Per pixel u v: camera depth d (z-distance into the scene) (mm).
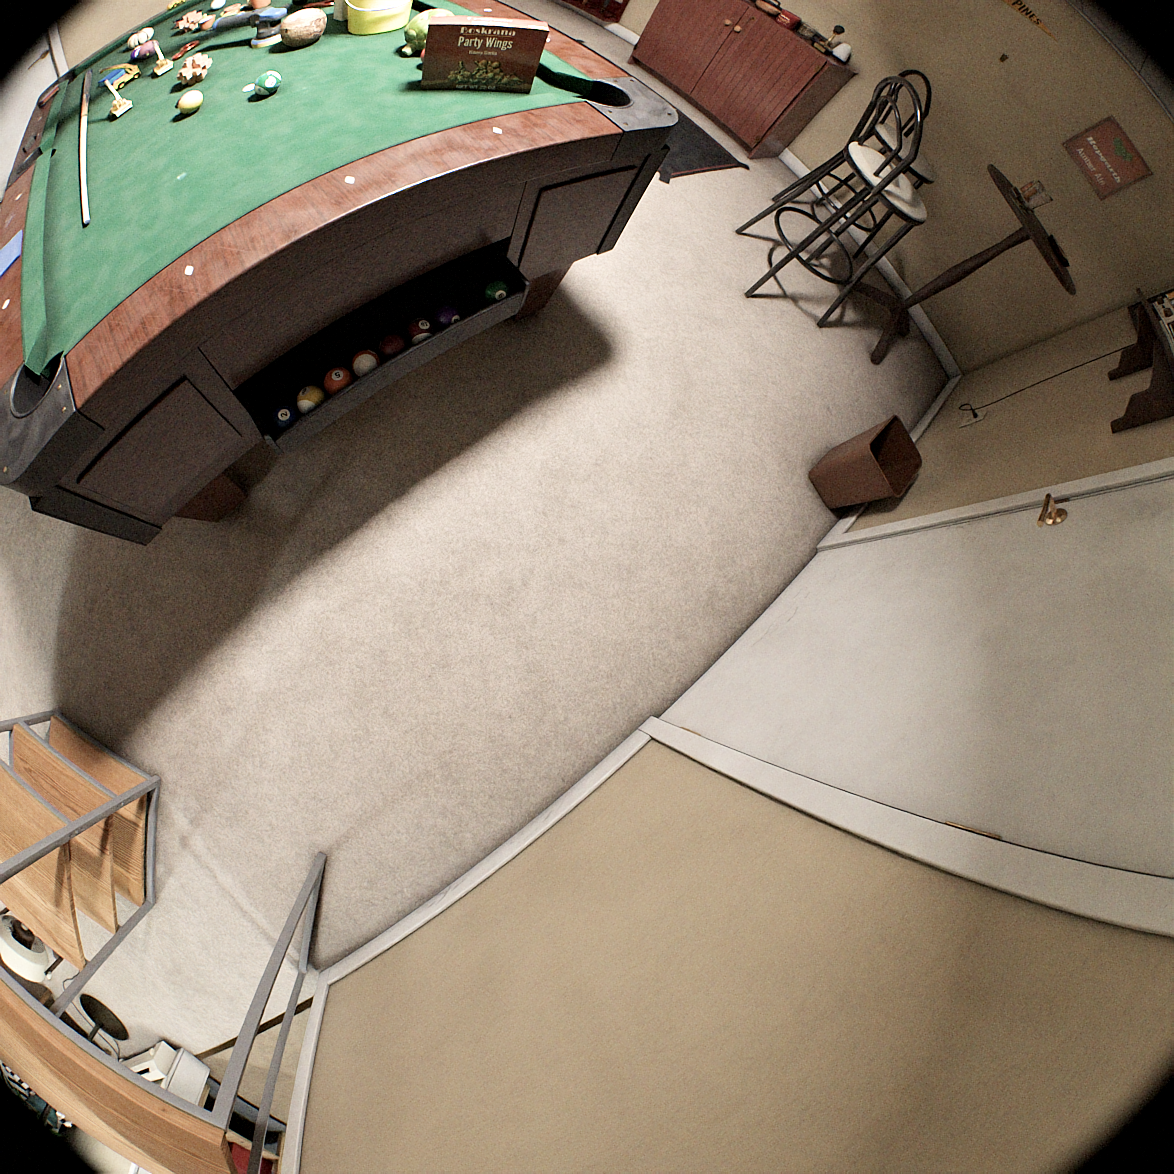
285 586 1105
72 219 313
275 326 560
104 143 306
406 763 1157
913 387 1921
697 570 1447
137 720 920
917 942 348
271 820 1023
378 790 1127
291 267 463
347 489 1173
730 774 885
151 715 939
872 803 576
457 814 1181
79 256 334
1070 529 645
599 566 1358
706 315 1561
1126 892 168
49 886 408
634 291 1483
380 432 1210
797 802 692
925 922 363
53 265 311
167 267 368
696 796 914
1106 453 654
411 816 1144
